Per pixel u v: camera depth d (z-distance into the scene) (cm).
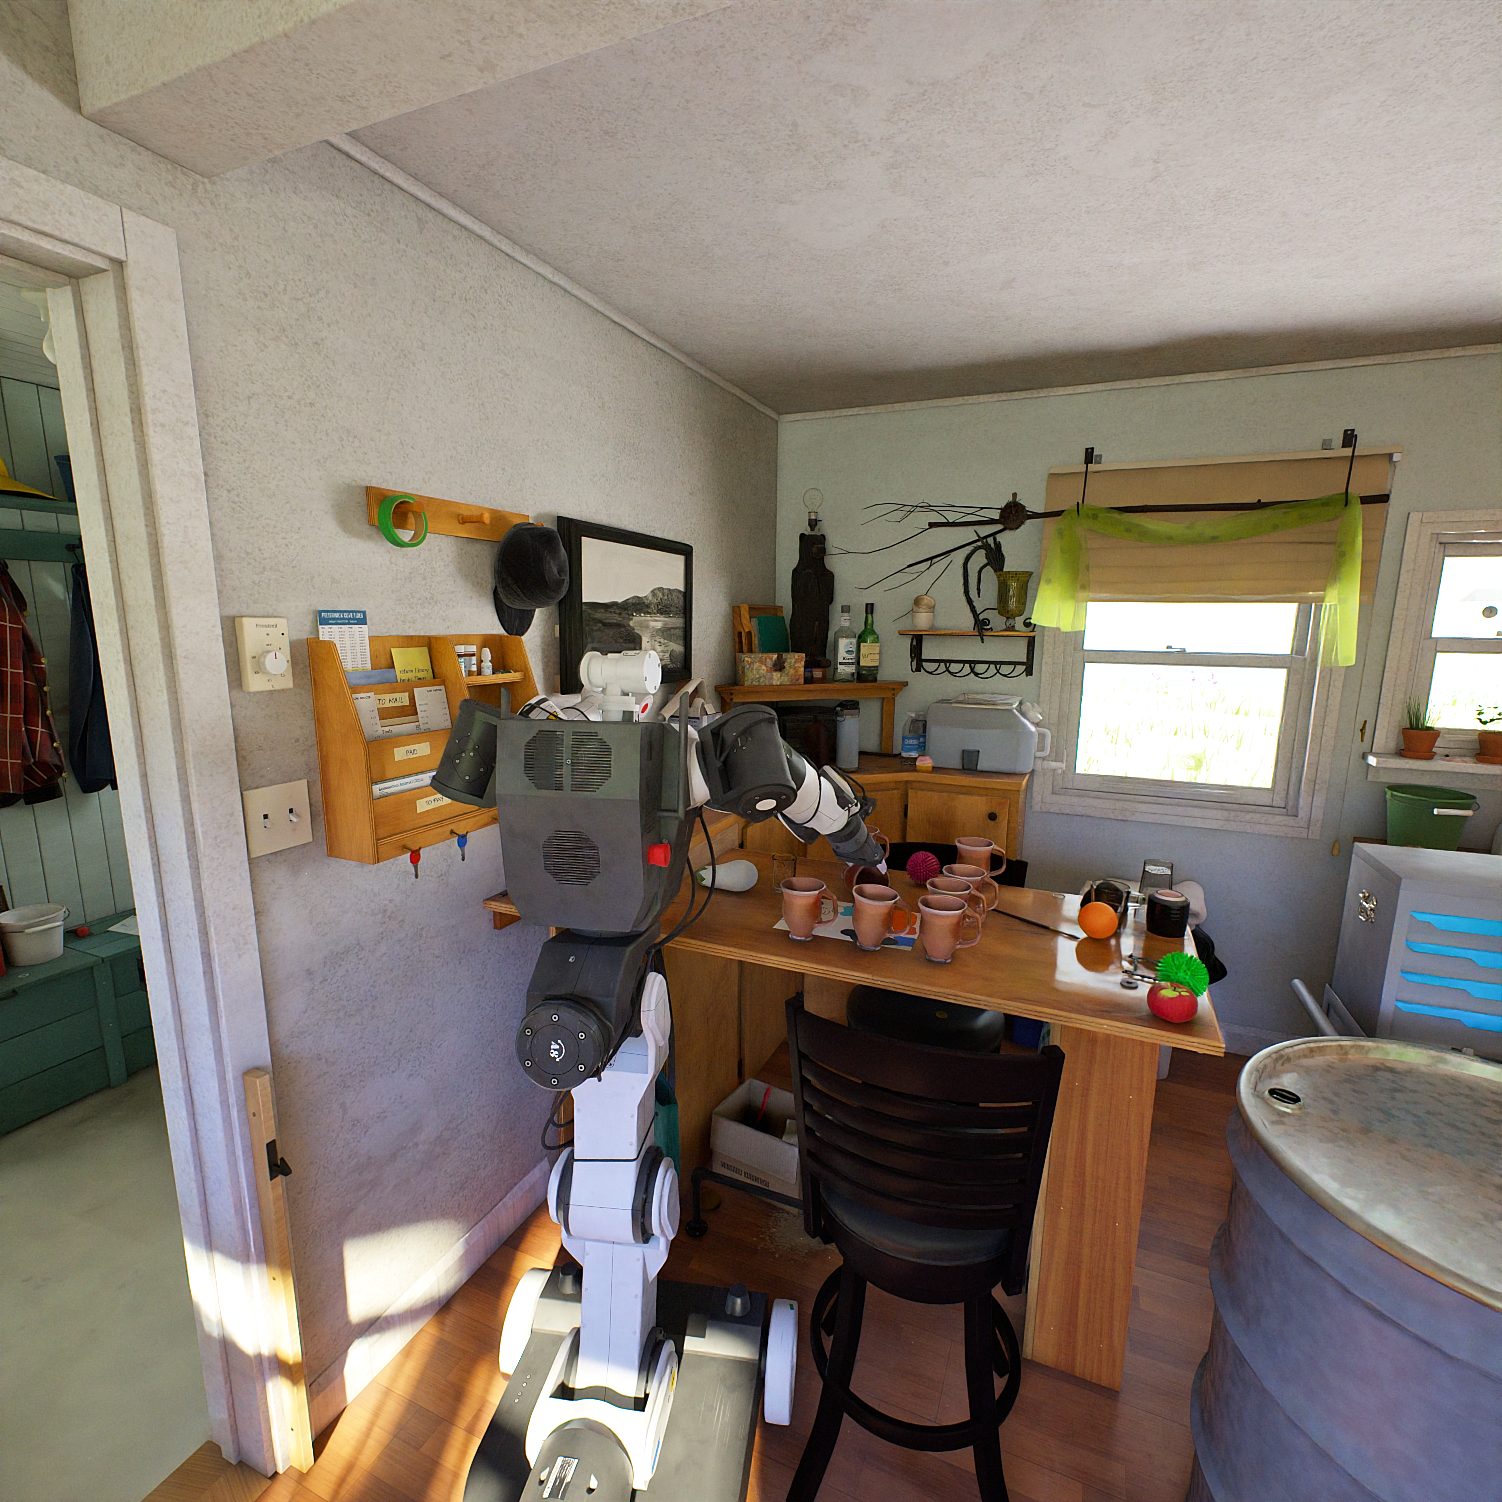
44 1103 242.5
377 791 141.7
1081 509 268.1
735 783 111.4
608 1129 122.3
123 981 260.0
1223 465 257.2
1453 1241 92.6
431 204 151.0
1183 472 261.6
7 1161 224.0
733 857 215.7
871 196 151.8
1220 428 258.0
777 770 110.6
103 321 107.7
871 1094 116.9
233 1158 131.4
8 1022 232.5
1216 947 284.4
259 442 125.6
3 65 93.8
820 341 231.4
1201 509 253.5
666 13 82.7
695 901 182.0
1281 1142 110.0
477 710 117.6
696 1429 135.5
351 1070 151.9
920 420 295.2
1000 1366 161.6
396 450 149.7
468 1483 126.7
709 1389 142.5
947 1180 131.5
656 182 147.6
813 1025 120.5
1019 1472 144.9
